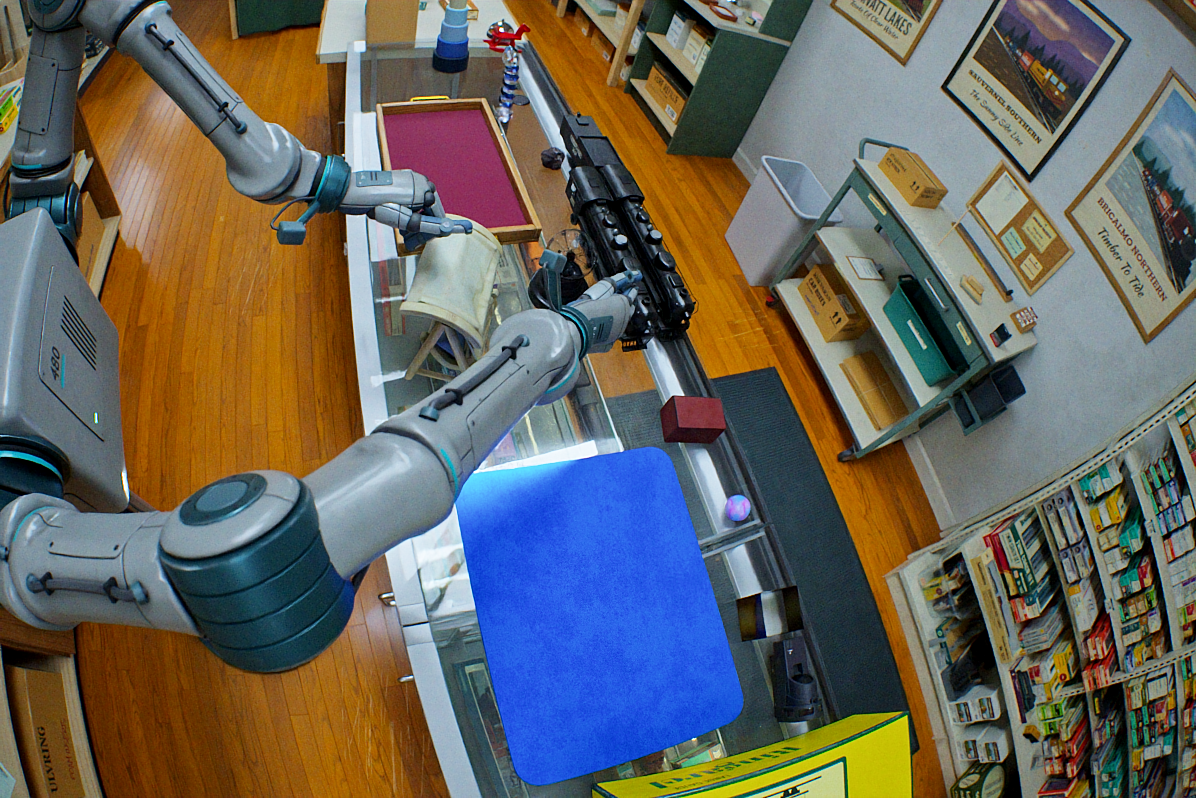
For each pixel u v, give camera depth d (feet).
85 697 2.887
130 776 2.613
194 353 5.300
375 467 0.926
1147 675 1.929
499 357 1.378
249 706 3.518
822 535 5.718
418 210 1.998
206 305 5.672
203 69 1.262
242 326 5.646
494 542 2.004
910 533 5.980
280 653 0.670
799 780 1.314
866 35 6.135
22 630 2.246
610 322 2.039
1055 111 3.679
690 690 1.794
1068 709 2.872
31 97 1.020
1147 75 2.270
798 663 1.799
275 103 8.109
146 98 7.703
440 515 0.986
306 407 5.320
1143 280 3.003
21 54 5.385
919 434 6.568
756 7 8.078
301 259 6.356
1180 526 2.149
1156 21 1.831
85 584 0.634
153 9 1.065
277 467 4.887
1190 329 2.425
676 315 2.594
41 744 1.898
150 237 6.003
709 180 9.209
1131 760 1.615
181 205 6.425
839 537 5.743
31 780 1.571
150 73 1.176
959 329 4.455
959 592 4.734
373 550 0.874
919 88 5.569
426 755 3.698
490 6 5.071
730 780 1.308
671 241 7.979
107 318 1.637
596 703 1.714
